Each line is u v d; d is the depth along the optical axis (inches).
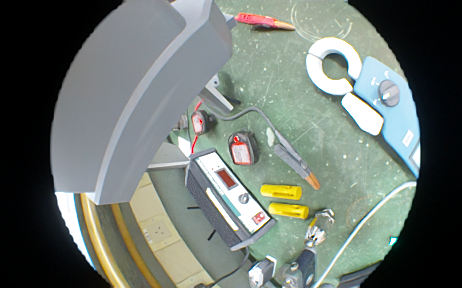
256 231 8.97
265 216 9.92
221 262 15.01
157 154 3.76
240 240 9.37
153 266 11.71
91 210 5.42
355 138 5.09
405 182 3.16
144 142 2.06
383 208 4.19
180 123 15.42
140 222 11.74
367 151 4.74
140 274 9.14
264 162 9.61
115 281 3.35
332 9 3.41
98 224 5.31
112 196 2.09
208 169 11.32
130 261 9.18
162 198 18.32
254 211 9.98
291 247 9.61
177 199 19.08
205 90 2.95
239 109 9.94
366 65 3.09
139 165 2.27
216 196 10.10
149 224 12.03
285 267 8.87
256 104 8.78
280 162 8.66
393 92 2.33
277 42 6.36
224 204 9.77
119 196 2.27
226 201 9.92
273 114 8.12
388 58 2.62
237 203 10.06
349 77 4.50
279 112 7.79
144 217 12.52
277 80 7.24
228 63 9.38
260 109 8.68
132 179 2.33
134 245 11.37
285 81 6.93
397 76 2.20
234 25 2.12
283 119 7.74
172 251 11.32
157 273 11.27
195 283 9.48
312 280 7.55
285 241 9.96
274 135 8.47
